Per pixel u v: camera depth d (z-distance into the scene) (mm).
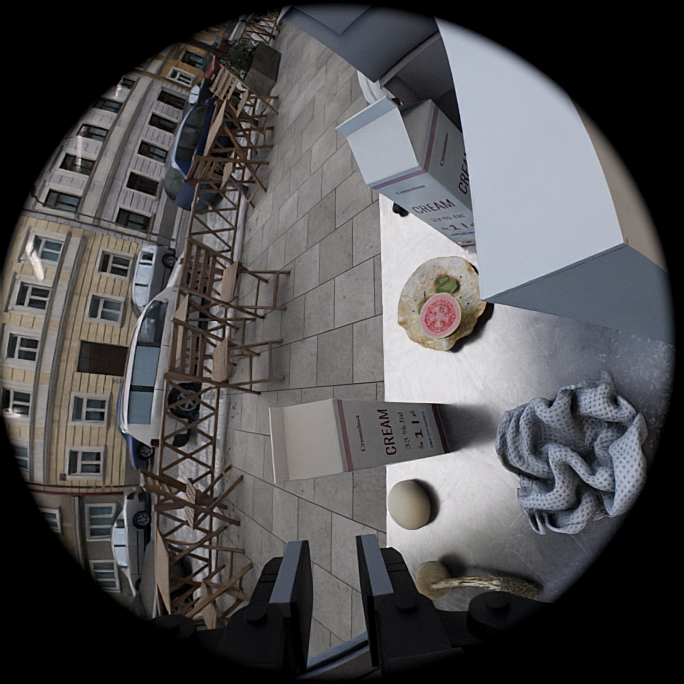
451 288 406
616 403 233
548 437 286
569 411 256
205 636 54
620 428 231
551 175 59
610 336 258
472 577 300
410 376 444
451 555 347
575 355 282
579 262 54
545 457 276
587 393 244
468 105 88
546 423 284
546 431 288
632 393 236
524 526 290
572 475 240
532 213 64
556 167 58
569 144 54
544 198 61
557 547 259
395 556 87
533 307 83
